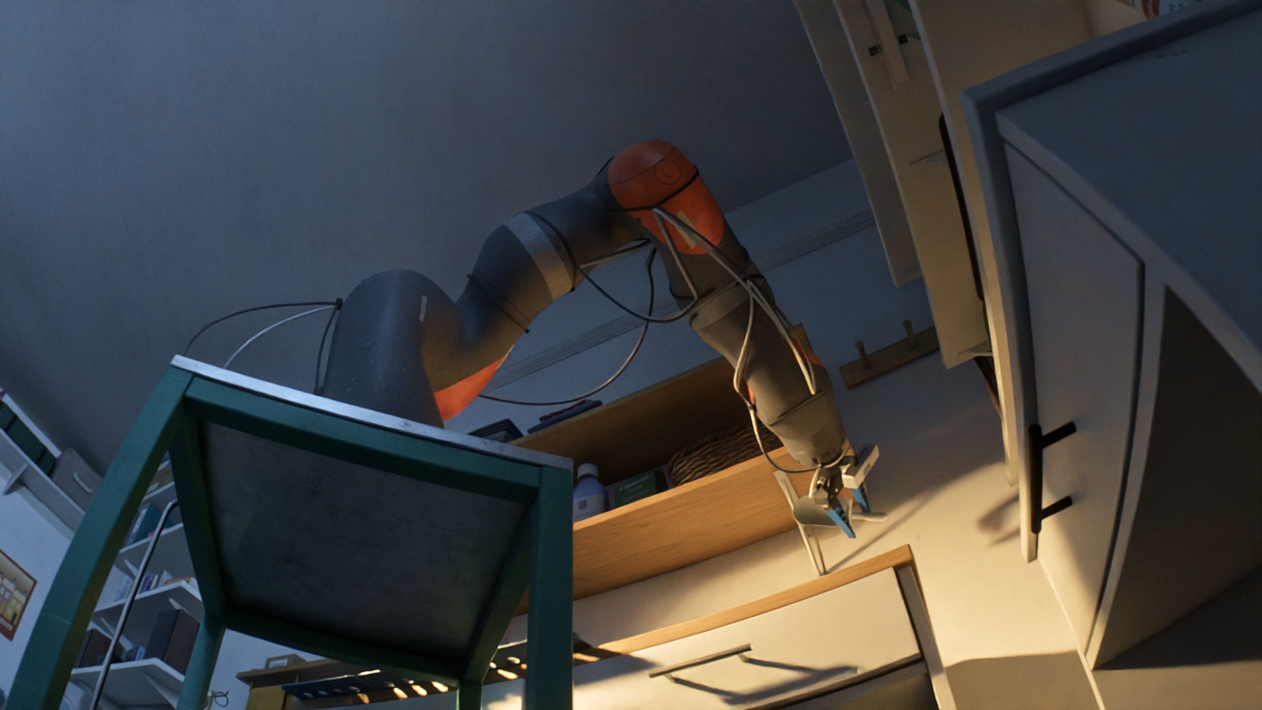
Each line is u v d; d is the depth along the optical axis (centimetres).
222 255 240.4
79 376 272.9
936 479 128.0
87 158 208.8
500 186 232.1
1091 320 31.2
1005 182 36.3
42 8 169.1
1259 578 42.1
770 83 213.6
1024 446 50.6
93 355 265.6
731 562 138.3
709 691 74.1
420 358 83.5
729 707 71.4
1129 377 28.3
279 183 225.0
